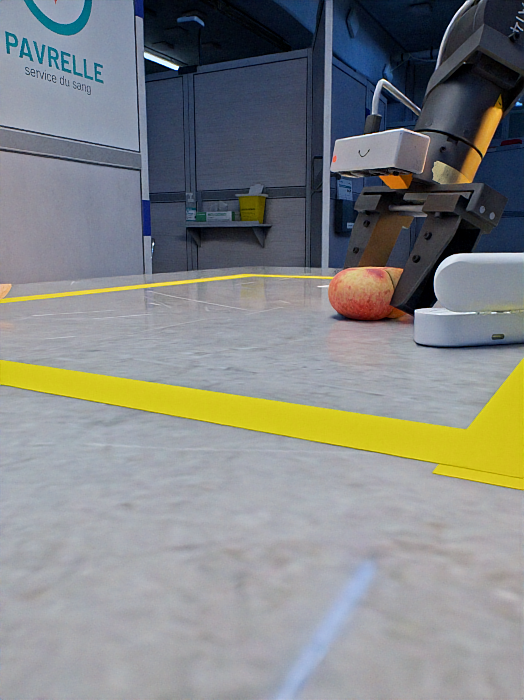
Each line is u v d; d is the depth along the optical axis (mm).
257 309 532
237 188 3240
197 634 96
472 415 213
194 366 296
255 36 10127
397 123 4803
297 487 152
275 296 651
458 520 134
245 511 139
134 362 306
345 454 175
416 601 104
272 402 229
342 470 163
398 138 407
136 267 1866
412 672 87
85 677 86
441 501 143
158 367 294
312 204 2898
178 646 93
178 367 294
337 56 8288
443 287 330
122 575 112
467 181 457
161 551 121
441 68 464
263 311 518
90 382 262
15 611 102
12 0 1404
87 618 100
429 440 186
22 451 178
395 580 110
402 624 98
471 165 454
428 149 451
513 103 453
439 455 173
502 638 94
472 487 151
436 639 94
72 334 397
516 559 118
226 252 3335
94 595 106
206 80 3225
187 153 3345
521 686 84
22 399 236
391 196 510
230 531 129
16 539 126
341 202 3221
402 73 10866
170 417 212
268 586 109
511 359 310
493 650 92
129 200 1813
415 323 355
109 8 1676
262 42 10439
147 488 152
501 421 205
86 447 182
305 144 3021
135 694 83
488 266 332
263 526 131
